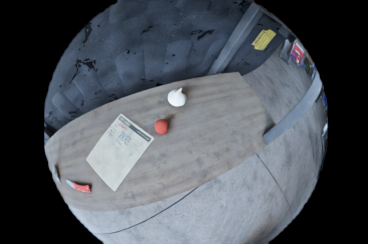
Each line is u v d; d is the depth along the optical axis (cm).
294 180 74.2
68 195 22.5
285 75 148.7
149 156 37.5
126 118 41.6
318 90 13.7
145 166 36.0
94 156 34.2
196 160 38.6
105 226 45.8
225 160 39.5
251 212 63.0
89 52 23.8
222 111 47.6
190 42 41.0
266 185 72.5
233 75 58.4
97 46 24.0
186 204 64.5
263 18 26.5
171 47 40.6
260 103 52.7
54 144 30.3
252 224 57.9
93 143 36.2
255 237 50.1
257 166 78.7
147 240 48.6
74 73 26.2
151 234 51.8
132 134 39.6
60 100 29.5
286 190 70.1
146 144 38.8
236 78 57.7
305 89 157.5
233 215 62.4
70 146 33.3
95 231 36.5
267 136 42.1
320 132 114.5
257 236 50.3
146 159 37.0
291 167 80.1
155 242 48.7
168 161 37.6
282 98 116.5
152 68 48.9
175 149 39.4
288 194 68.0
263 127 47.0
